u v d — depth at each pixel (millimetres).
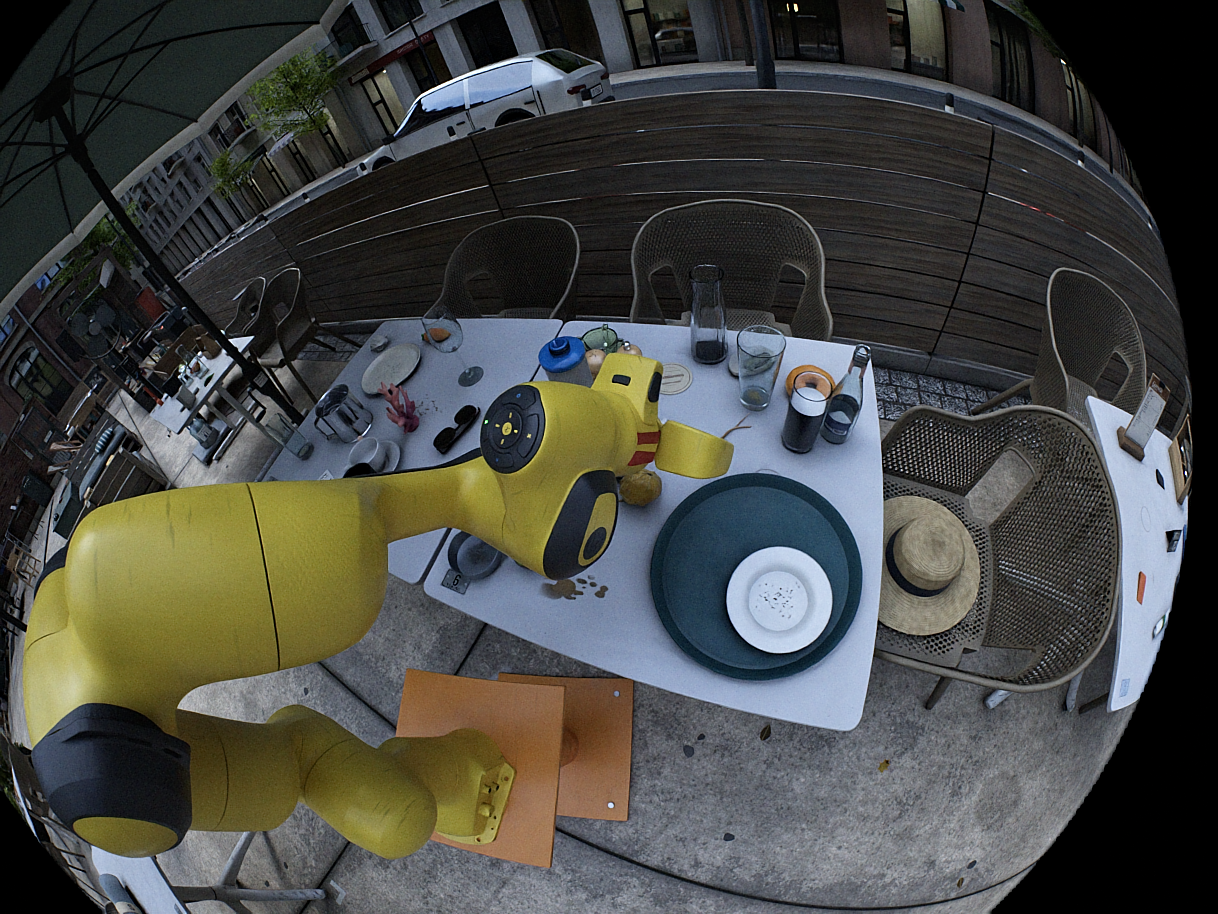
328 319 3114
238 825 177
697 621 535
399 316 2697
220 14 769
